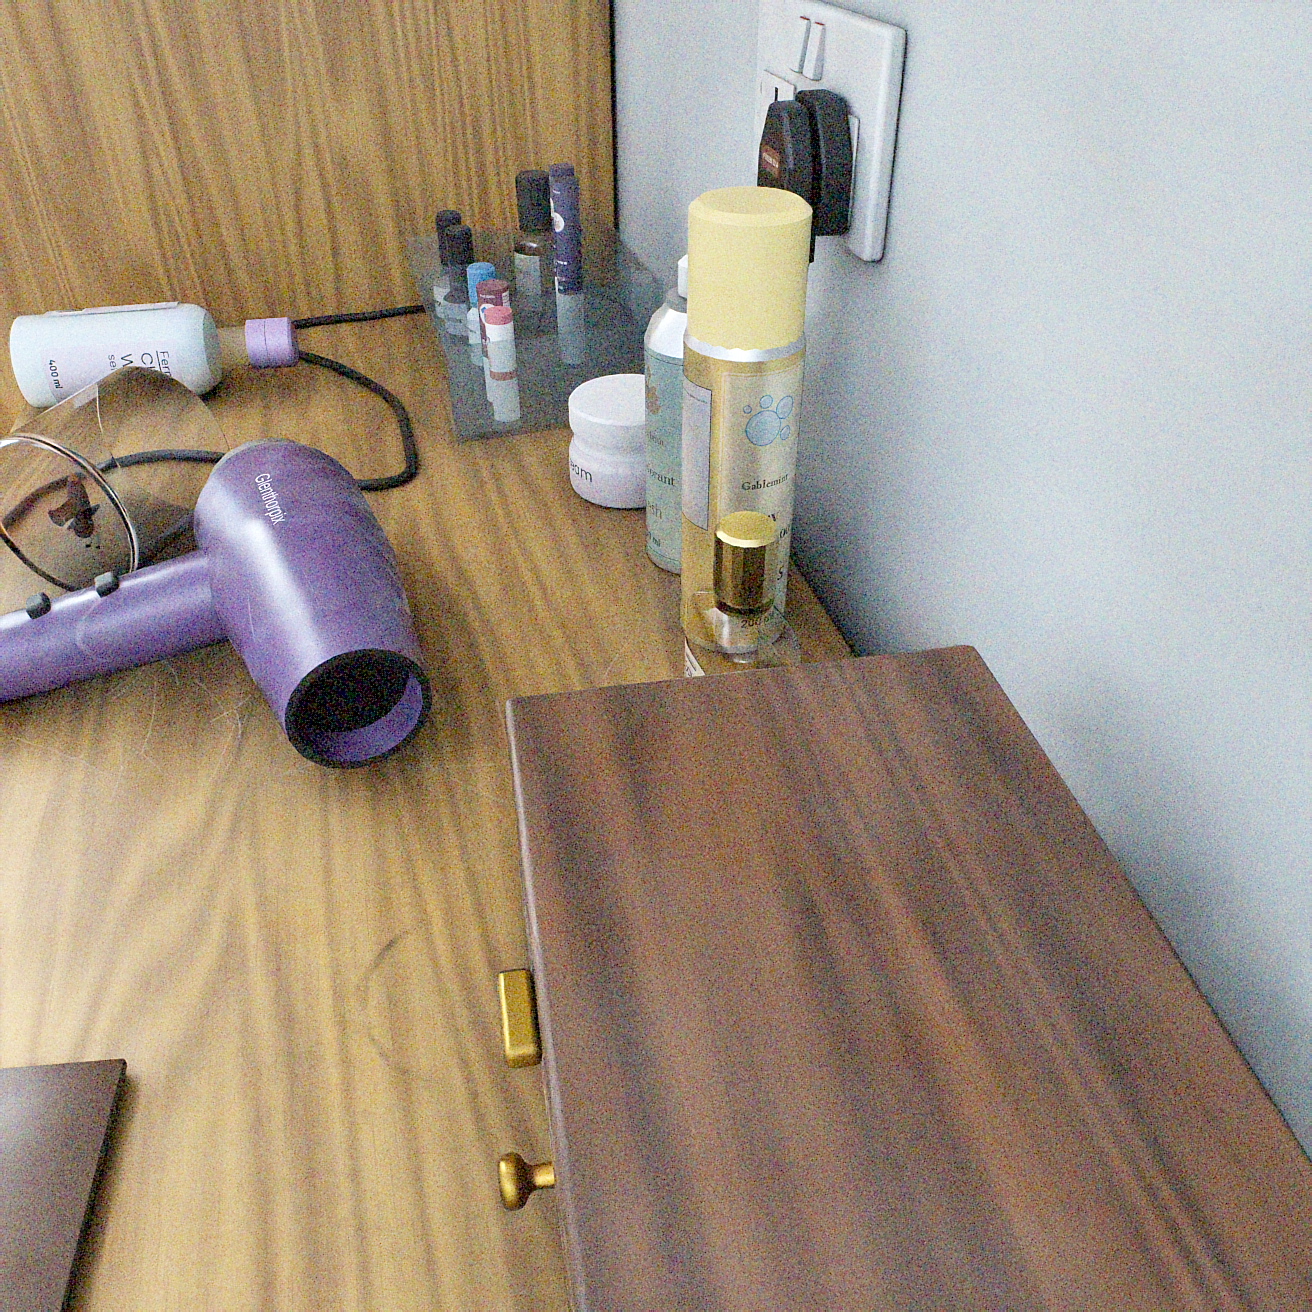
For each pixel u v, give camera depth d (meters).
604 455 0.577
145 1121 0.313
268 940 0.365
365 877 0.388
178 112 0.765
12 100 0.733
